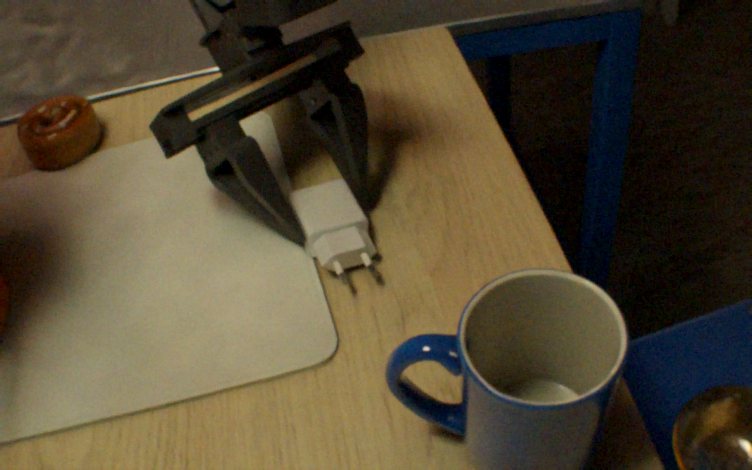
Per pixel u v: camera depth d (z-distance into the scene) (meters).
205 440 0.462
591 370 0.425
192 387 0.484
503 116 1.433
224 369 0.492
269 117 0.656
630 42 0.814
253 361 0.494
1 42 0.850
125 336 0.516
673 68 1.863
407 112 0.649
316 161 0.619
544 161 1.682
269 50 0.517
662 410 0.751
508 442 0.378
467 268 0.533
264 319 0.515
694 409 0.671
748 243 1.472
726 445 0.686
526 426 0.361
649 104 1.778
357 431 0.458
